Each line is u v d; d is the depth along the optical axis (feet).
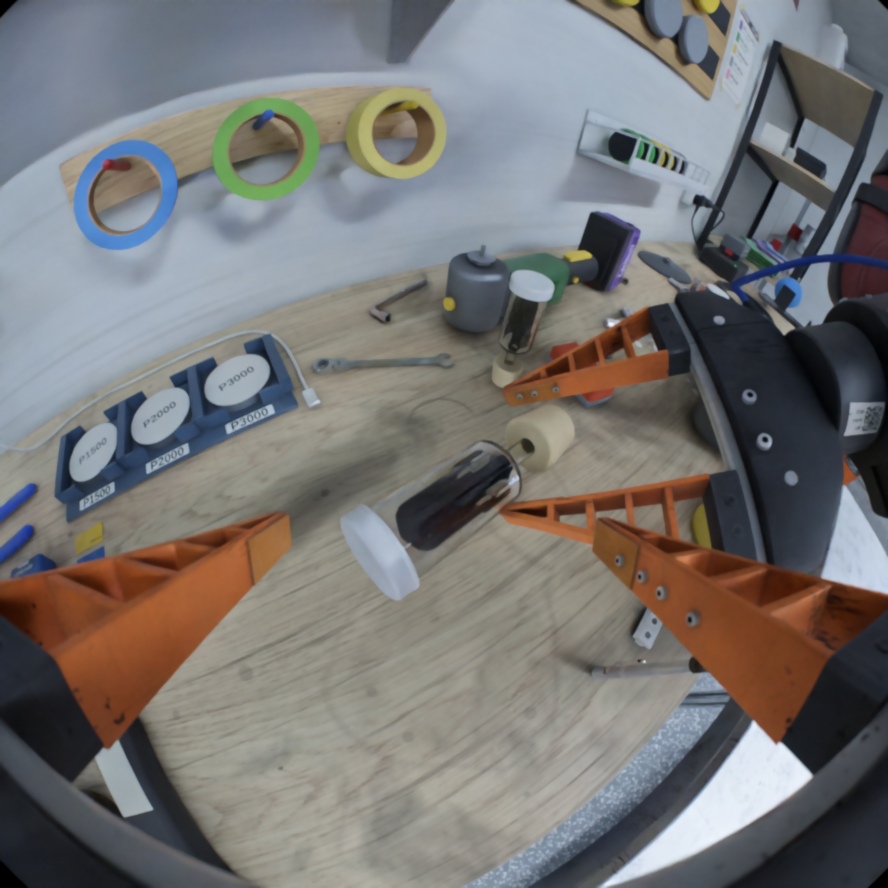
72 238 0.606
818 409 0.287
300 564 0.758
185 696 0.513
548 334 1.396
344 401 1.067
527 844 0.403
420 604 0.739
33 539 0.595
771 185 3.261
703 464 1.070
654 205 2.351
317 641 0.658
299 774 0.469
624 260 1.580
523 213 1.781
